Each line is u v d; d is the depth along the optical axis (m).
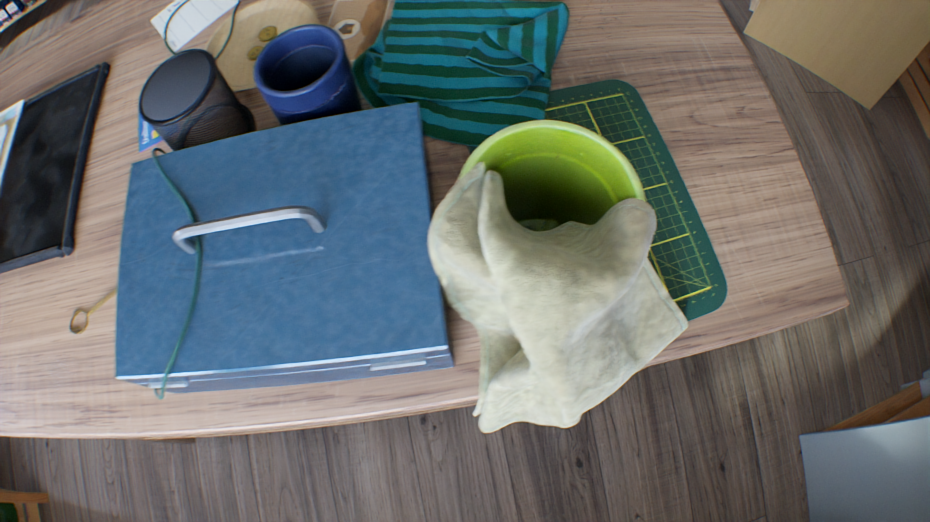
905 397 1.084
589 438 1.189
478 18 0.504
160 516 1.104
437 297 0.331
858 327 1.255
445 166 0.462
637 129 0.470
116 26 0.551
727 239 0.438
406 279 0.335
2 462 1.106
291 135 0.371
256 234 0.346
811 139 1.459
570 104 0.479
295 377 0.364
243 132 0.479
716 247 0.436
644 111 0.477
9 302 0.422
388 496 1.147
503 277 0.294
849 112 1.505
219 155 0.368
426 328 0.325
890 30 1.167
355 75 0.485
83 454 1.146
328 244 0.343
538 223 0.437
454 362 0.405
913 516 0.668
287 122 0.402
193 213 0.352
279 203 0.353
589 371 0.322
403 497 1.147
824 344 1.244
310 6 0.513
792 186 0.456
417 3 0.512
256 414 0.393
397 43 0.484
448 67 0.482
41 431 0.377
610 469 1.163
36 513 1.004
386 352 0.320
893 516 0.737
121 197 0.460
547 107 0.477
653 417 1.200
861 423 1.072
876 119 1.502
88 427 0.382
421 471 1.168
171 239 0.346
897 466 0.751
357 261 0.339
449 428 1.201
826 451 1.032
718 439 1.176
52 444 1.147
